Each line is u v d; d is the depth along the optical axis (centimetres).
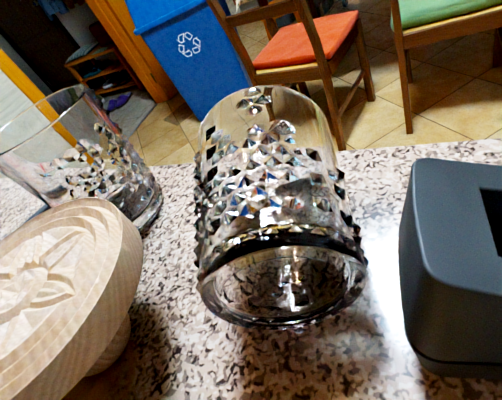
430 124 151.8
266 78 154.6
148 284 22.4
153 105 307.0
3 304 15.8
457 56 177.6
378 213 19.0
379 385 13.4
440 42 192.6
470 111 147.5
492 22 116.4
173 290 21.2
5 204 41.8
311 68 139.4
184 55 209.3
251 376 15.7
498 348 9.9
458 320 9.6
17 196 42.0
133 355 19.1
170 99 300.3
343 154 23.5
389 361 13.9
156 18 193.8
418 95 168.8
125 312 14.6
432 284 9.1
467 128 141.7
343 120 179.3
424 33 125.0
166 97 299.7
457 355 10.6
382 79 190.7
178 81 221.1
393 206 18.9
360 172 21.7
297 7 118.9
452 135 142.4
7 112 195.2
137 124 291.2
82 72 413.6
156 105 304.0
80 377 13.2
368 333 14.9
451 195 10.8
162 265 23.1
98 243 16.2
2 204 42.2
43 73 440.3
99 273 14.5
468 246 9.6
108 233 16.8
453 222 10.1
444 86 165.6
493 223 12.1
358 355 14.5
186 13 192.4
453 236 9.8
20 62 438.7
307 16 121.1
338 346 15.1
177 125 257.6
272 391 14.9
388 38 219.4
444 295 9.1
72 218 18.9
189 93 227.5
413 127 154.8
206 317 18.9
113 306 14.1
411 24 127.0
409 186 11.7
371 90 175.5
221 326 18.1
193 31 199.4
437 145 20.7
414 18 125.7
